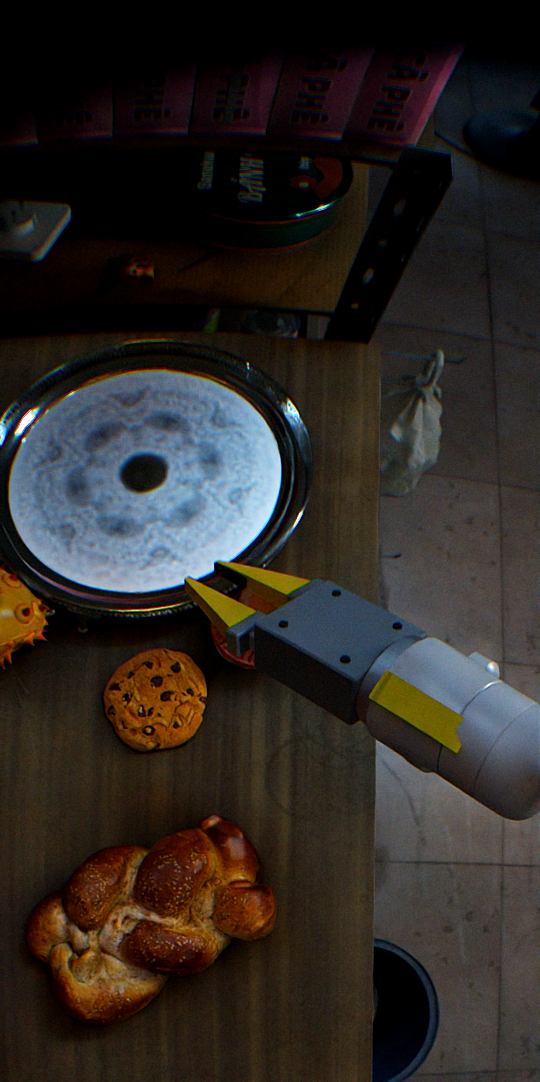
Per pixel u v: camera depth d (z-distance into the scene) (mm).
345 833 807
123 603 698
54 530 672
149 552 696
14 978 760
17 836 741
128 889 728
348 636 517
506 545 1765
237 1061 818
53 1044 777
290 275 695
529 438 1732
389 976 1807
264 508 711
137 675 730
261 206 603
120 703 731
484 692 481
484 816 1852
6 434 638
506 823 1865
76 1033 780
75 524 676
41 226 589
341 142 441
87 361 636
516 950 1914
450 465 1706
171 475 686
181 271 669
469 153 1531
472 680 484
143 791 760
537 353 1695
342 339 732
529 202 1600
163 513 692
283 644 516
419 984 1663
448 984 1892
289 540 749
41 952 735
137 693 732
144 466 679
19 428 641
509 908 1896
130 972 737
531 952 1923
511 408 1710
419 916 1855
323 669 509
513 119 1491
